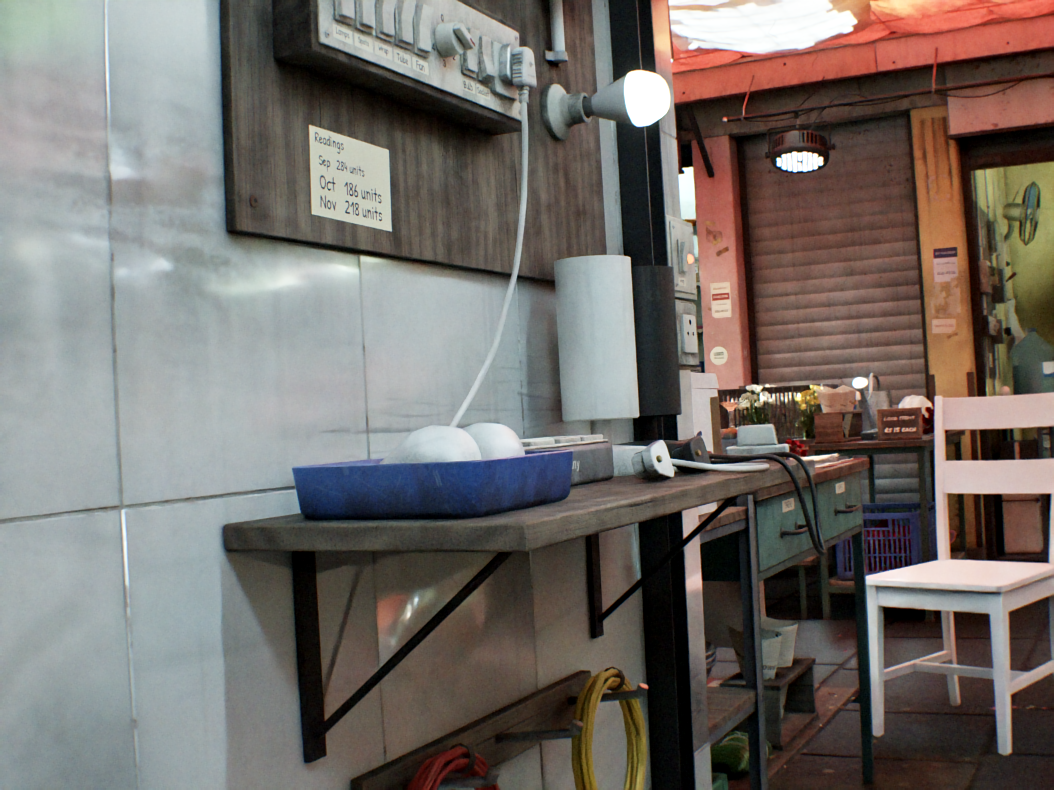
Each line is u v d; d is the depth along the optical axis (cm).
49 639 78.2
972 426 374.7
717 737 200.0
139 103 88.3
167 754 86.7
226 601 93.5
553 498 97.7
